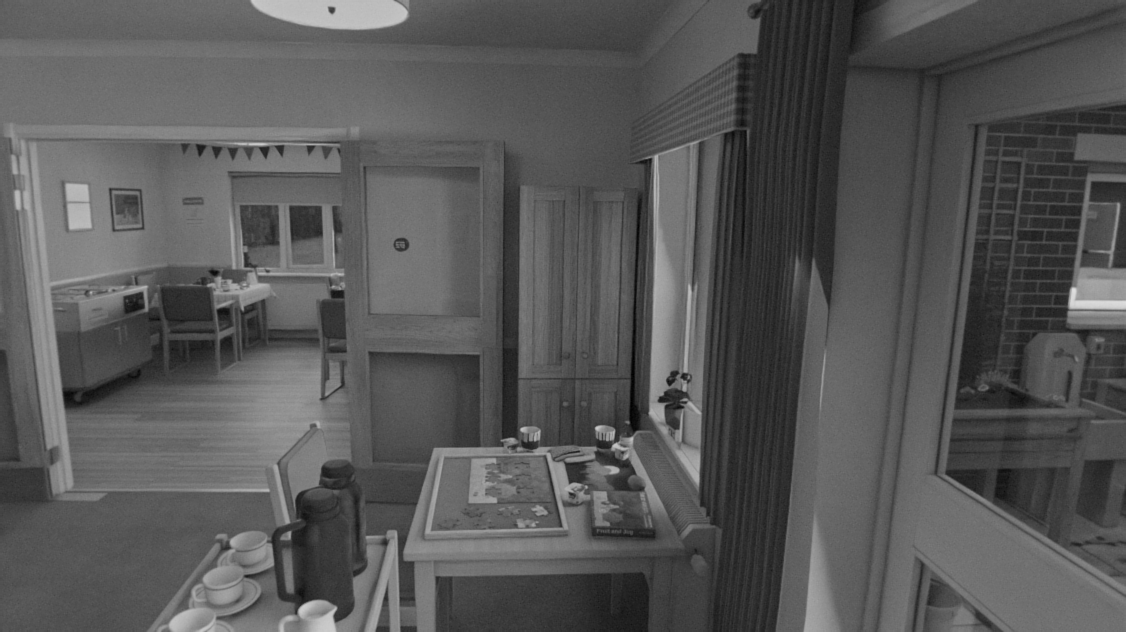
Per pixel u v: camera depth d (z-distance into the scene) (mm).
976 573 1333
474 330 3538
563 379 3424
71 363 5254
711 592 2297
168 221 7934
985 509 1326
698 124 2093
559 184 3625
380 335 3574
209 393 5809
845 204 1512
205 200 7921
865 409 1603
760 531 1594
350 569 1389
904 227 1531
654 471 2779
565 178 3622
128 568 3002
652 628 1960
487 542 1902
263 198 8035
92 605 2712
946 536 1431
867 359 1581
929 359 1501
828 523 1650
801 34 1398
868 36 1281
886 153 1498
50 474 3650
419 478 3700
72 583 2863
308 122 3482
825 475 1626
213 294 6311
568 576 3039
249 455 4408
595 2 2632
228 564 1511
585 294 3355
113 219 6841
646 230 3051
